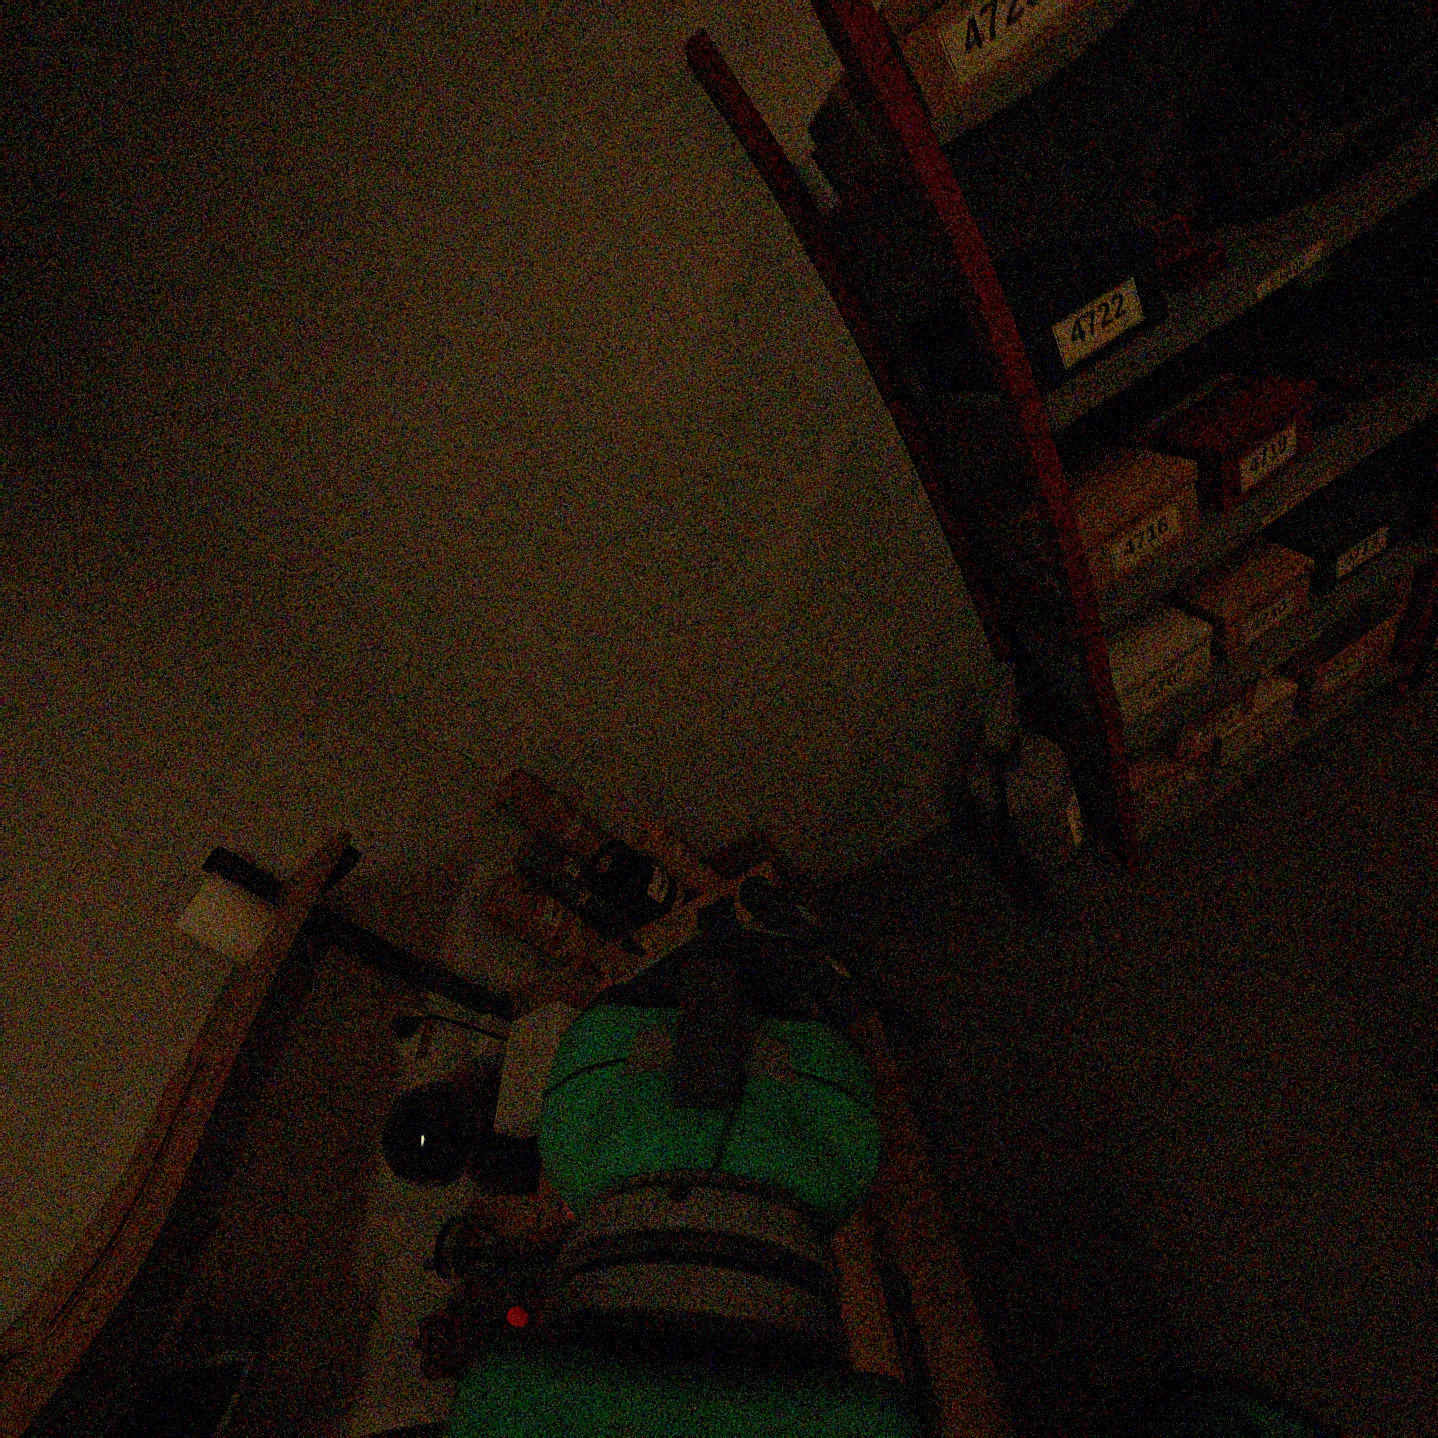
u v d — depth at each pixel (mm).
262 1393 404
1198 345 881
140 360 722
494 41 557
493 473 955
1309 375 709
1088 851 1089
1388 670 925
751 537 1080
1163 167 691
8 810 487
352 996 802
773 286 816
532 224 726
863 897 1684
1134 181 707
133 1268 283
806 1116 109
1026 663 1258
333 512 956
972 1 369
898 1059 1290
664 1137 99
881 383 895
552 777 1408
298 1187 567
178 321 703
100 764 624
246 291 703
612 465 971
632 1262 75
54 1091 407
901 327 866
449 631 1134
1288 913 925
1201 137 575
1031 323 563
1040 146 681
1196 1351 611
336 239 688
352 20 524
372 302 758
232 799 797
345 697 1137
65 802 557
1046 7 372
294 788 914
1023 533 905
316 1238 542
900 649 1274
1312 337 687
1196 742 1033
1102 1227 805
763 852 1468
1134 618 986
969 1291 683
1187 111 644
